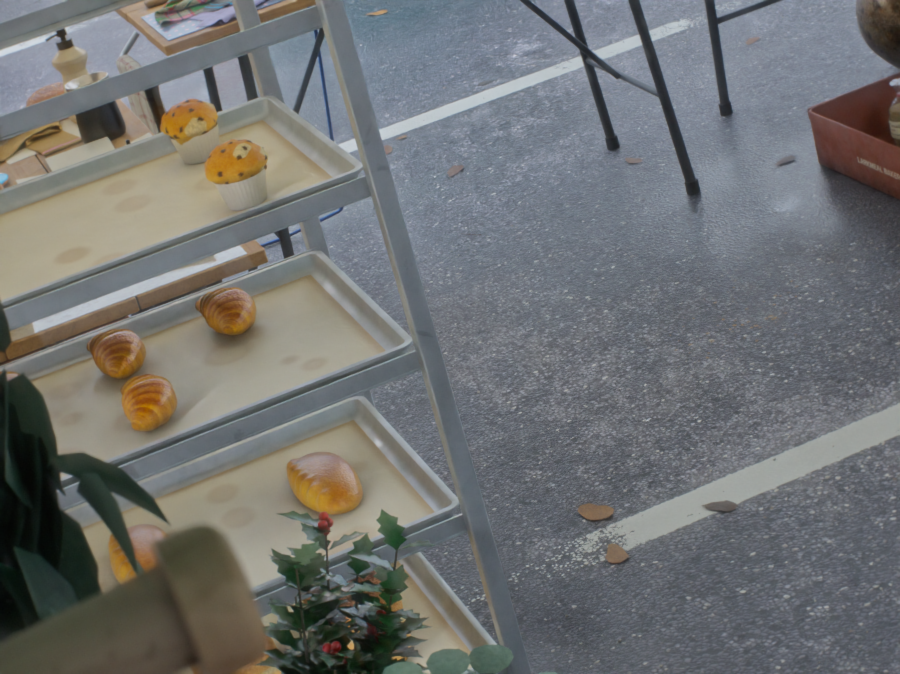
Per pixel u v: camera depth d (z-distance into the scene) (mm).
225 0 4539
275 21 2324
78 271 2425
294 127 2674
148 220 2525
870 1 5099
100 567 2743
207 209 2505
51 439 602
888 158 4576
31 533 607
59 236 2557
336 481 2715
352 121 2371
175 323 2825
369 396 2991
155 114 4616
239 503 2805
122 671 232
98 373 2737
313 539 1851
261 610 2533
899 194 4589
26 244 2562
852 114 4908
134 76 2291
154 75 2298
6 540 606
